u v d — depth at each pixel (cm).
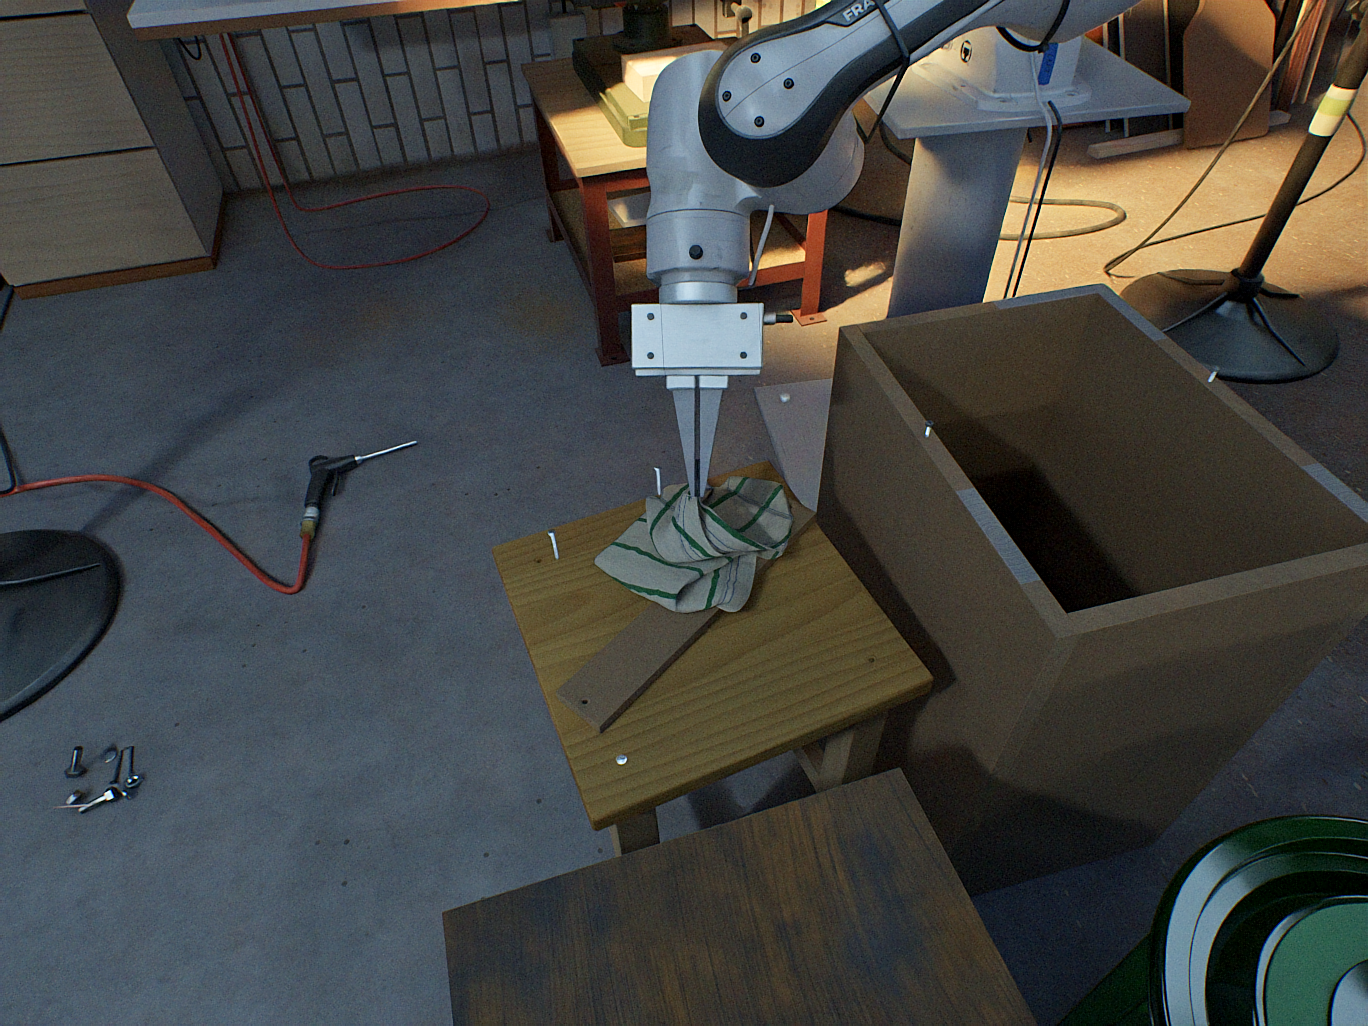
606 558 77.6
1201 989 54.6
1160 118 245.7
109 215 189.0
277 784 108.5
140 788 108.7
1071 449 97.2
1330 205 211.7
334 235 215.3
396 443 156.2
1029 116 92.0
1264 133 240.5
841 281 192.5
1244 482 74.0
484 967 52.0
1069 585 102.9
